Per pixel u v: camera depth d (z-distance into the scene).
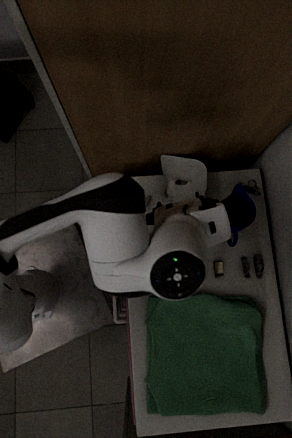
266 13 0.444
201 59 0.529
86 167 0.996
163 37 0.474
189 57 0.522
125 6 0.415
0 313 0.686
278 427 0.956
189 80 0.584
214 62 0.539
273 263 0.929
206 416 0.844
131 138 0.809
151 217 0.680
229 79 0.591
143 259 0.415
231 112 0.715
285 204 0.870
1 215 1.827
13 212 1.833
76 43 0.472
